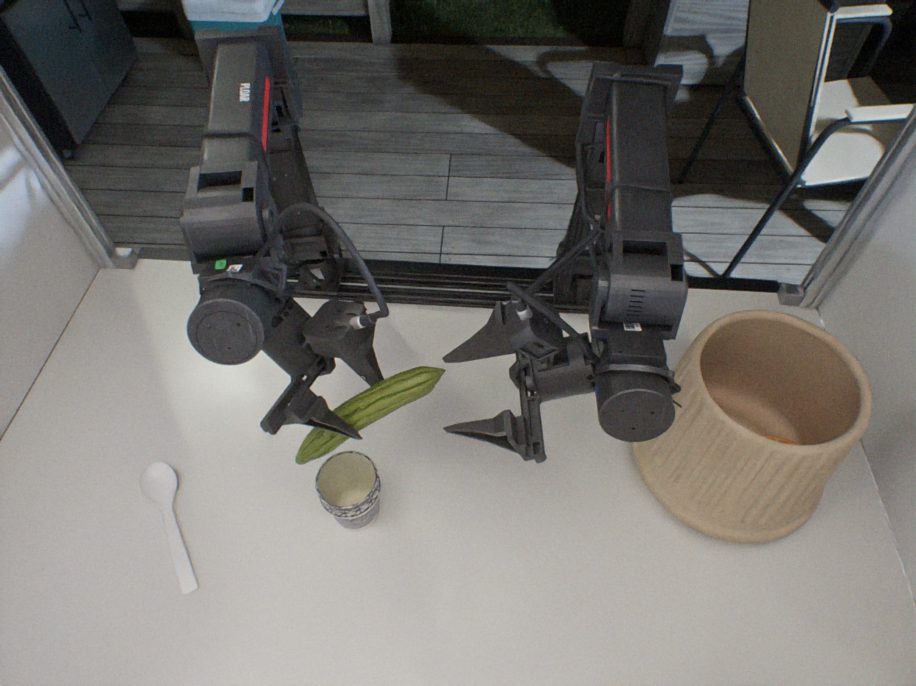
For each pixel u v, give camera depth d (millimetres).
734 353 829
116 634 766
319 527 840
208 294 530
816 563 805
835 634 756
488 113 2886
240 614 777
